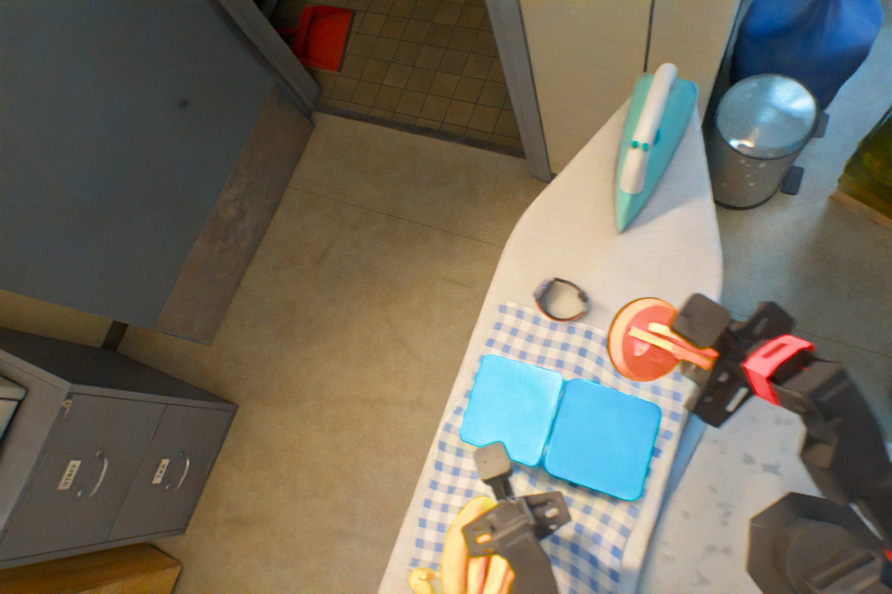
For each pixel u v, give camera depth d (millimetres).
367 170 2227
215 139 1883
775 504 992
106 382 1611
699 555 1007
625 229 1027
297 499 1961
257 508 1987
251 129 2014
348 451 1961
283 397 2069
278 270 2209
